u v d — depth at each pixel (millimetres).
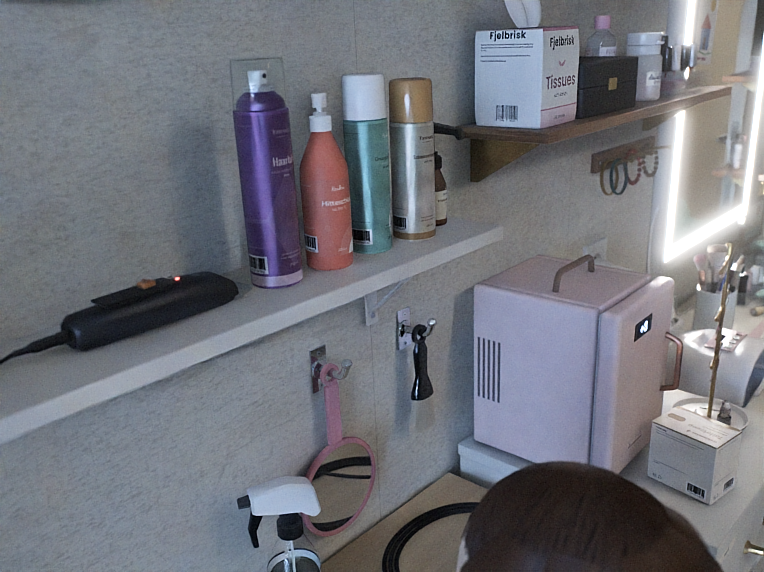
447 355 1155
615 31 1337
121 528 776
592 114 1074
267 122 679
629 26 1373
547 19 1168
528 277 1126
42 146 636
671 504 1034
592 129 1037
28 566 707
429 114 827
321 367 936
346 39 866
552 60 966
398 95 815
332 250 771
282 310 678
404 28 934
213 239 786
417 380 1053
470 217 1124
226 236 798
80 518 738
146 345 615
